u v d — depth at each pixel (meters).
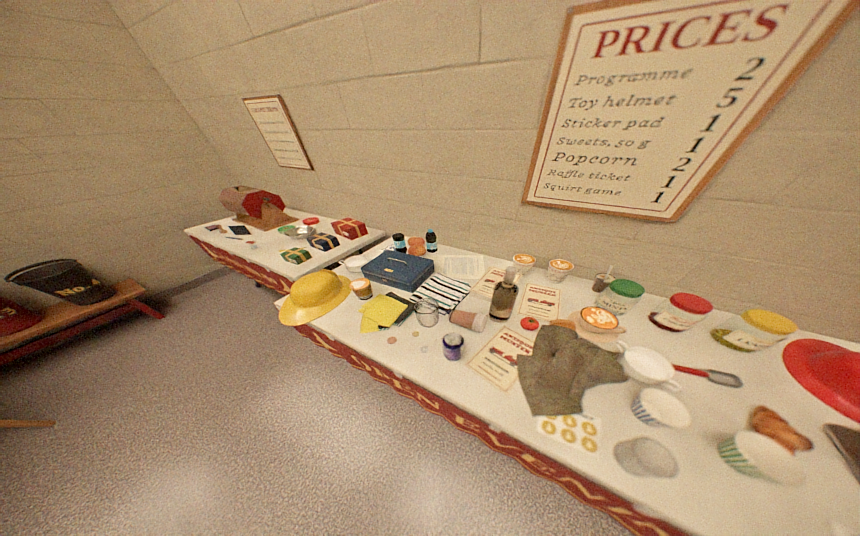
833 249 0.595
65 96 1.251
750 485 0.444
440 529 0.814
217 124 1.552
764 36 0.438
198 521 0.845
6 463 1.005
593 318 0.729
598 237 0.859
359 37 0.783
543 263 1.059
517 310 0.847
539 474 0.640
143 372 1.354
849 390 0.548
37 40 1.143
